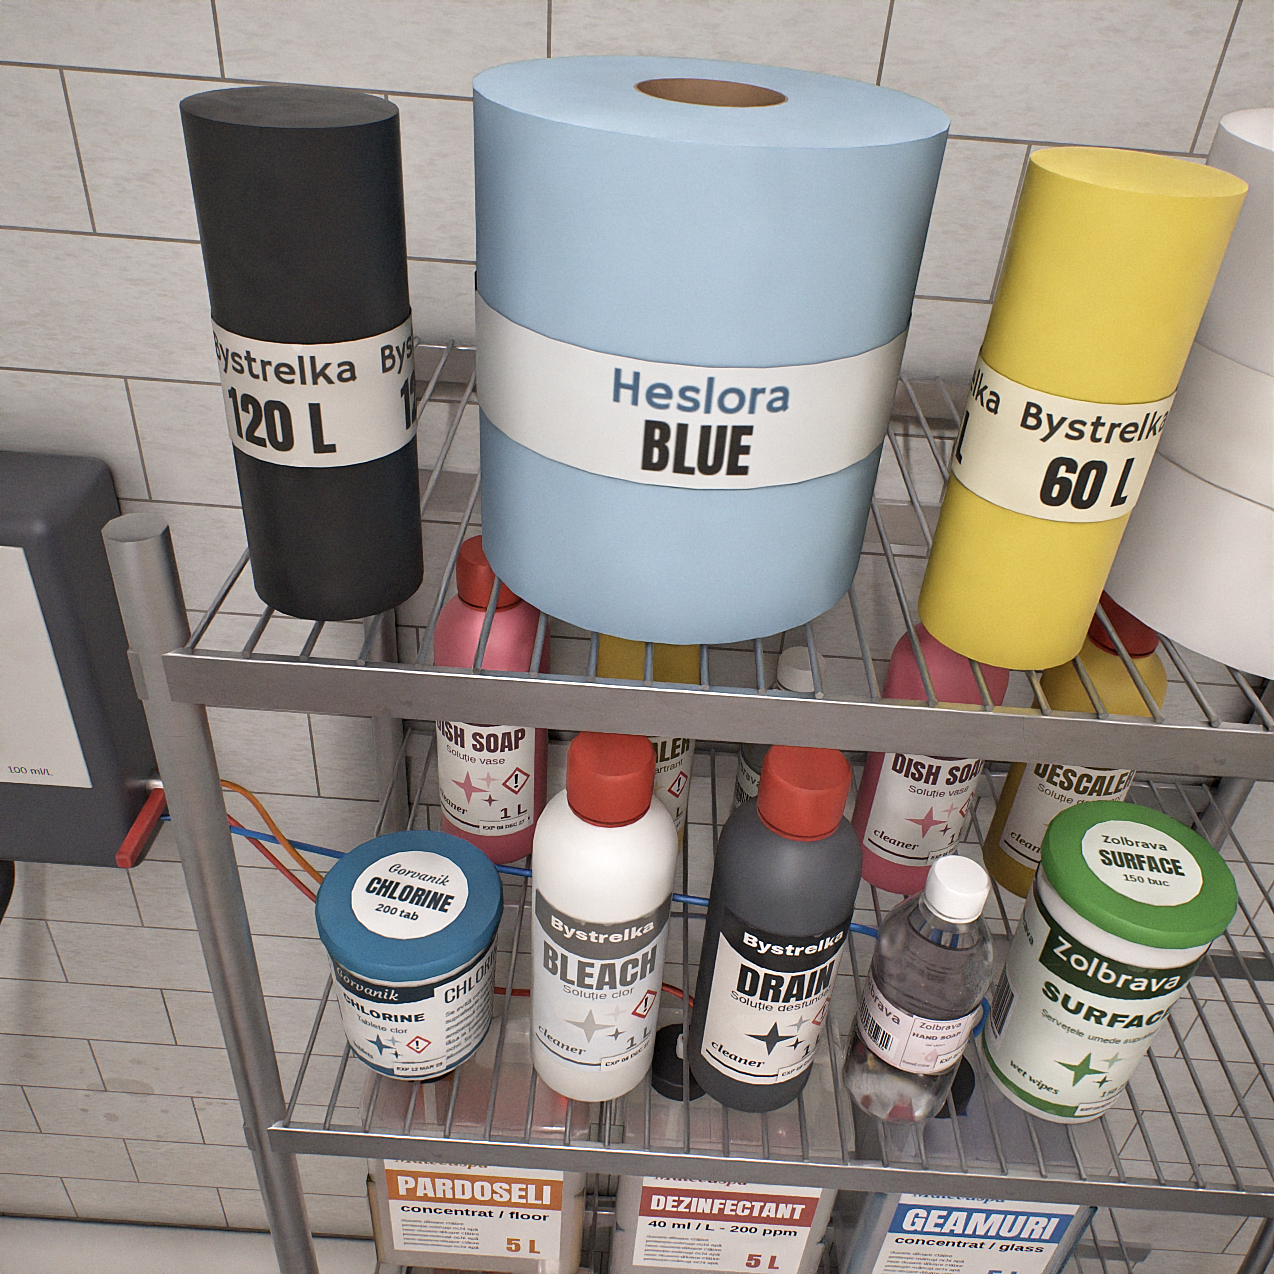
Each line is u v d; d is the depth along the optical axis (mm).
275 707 481
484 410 487
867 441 471
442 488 624
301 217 388
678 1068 900
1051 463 434
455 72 682
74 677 823
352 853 685
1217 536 484
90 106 700
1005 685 750
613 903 584
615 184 385
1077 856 625
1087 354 409
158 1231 1483
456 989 650
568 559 478
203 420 820
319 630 482
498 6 661
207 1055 1272
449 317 770
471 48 674
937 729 476
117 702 873
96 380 805
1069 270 399
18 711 840
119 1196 1456
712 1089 690
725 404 423
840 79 499
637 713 476
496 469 491
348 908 650
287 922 1136
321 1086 1300
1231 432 465
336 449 439
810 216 390
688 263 394
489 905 659
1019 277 417
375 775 1017
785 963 605
